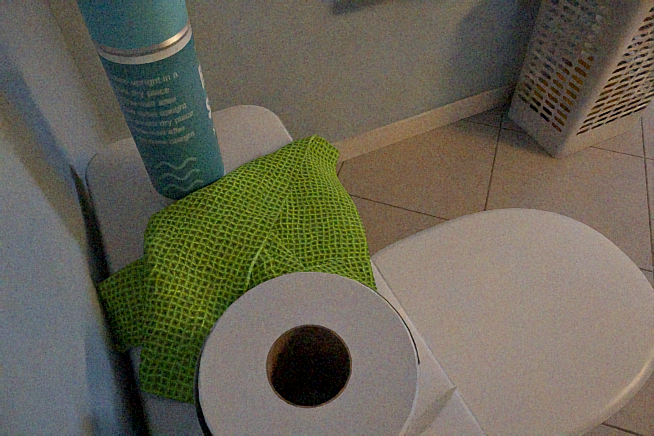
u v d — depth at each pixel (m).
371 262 0.412
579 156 1.570
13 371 0.190
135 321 0.369
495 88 1.656
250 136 0.500
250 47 1.135
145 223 0.431
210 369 0.247
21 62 0.438
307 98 1.323
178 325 0.350
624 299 0.756
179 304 0.355
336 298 0.272
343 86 1.350
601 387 0.672
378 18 1.238
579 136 1.503
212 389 0.241
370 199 1.463
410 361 0.249
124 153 0.488
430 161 1.560
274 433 0.228
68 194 0.422
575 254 0.807
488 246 0.817
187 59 0.336
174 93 0.342
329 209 0.438
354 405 0.236
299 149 0.460
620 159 1.560
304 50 1.208
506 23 1.460
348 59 1.290
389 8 1.231
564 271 0.785
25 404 0.190
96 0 0.285
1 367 0.182
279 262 0.387
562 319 0.732
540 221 0.853
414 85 1.474
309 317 0.265
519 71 1.656
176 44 0.321
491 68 1.579
